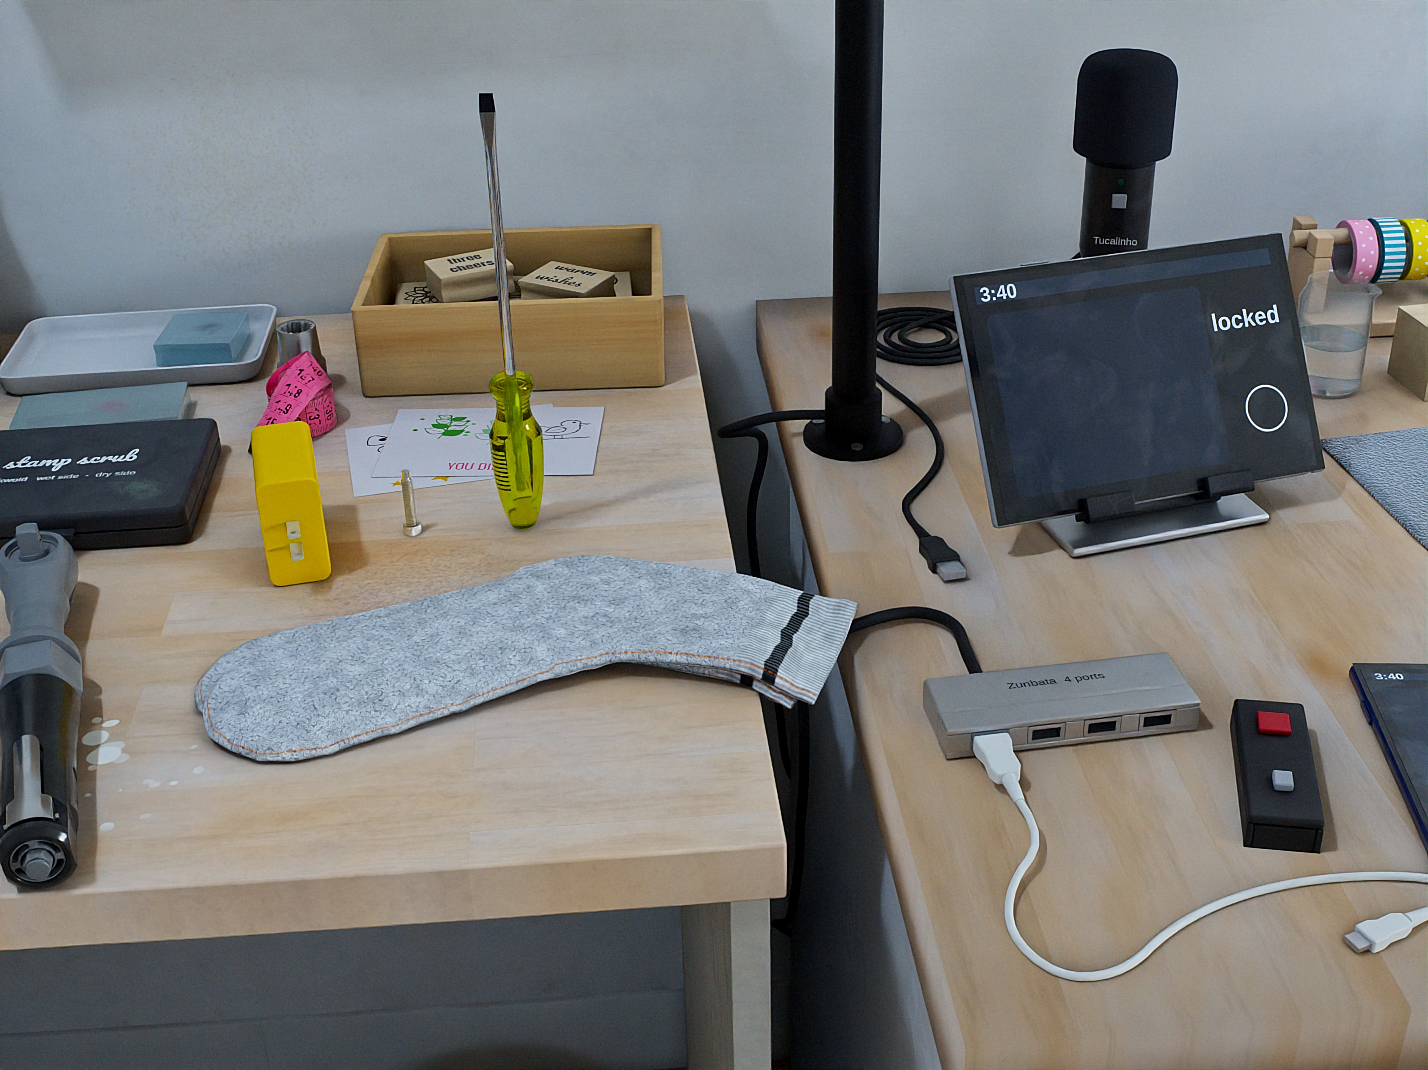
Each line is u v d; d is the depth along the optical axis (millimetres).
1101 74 1068
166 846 725
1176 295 948
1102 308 937
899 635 869
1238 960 666
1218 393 950
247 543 944
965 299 920
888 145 1206
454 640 829
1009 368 923
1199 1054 643
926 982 698
